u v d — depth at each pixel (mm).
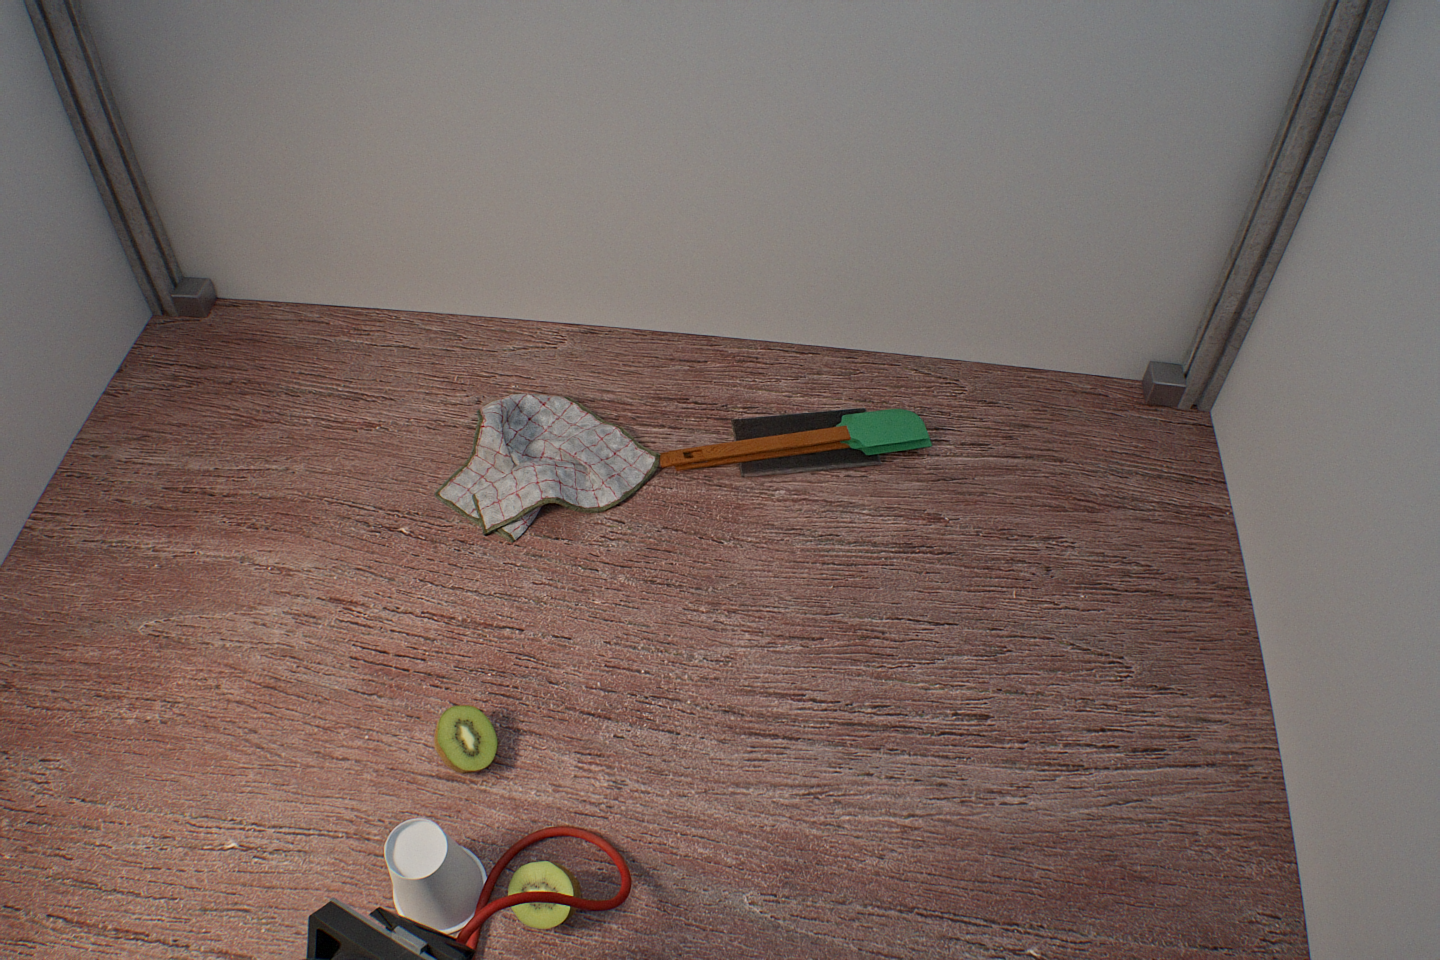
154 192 1188
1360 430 853
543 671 988
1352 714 815
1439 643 702
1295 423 983
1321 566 903
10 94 963
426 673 983
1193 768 931
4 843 851
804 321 1241
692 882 865
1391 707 756
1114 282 1142
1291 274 1013
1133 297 1154
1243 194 1033
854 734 953
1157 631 1025
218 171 1157
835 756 939
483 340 1265
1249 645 1015
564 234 1183
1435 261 745
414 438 1166
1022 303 1181
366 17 996
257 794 899
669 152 1087
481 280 1247
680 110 1047
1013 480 1144
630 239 1178
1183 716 965
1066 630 1025
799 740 949
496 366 1238
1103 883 864
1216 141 993
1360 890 757
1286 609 965
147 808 883
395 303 1289
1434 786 682
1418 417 760
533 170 1121
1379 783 757
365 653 994
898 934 839
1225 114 969
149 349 1252
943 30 948
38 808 875
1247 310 1095
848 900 857
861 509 1115
